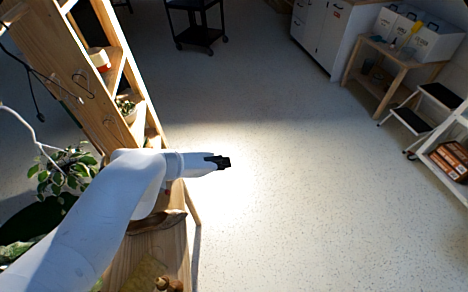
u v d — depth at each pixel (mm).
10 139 2354
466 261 1376
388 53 1926
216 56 3333
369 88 2261
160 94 2749
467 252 1410
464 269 1347
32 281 198
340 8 2210
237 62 3179
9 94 2961
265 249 1494
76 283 225
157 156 381
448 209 1608
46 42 709
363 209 1642
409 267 1377
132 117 1286
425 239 1480
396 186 1753
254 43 3568
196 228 1613
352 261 1417
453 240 1465
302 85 2725
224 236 1566
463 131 1721
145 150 379
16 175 2022
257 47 3468
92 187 290
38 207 1785
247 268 1423
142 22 4501
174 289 703
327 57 2648
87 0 2058
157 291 725
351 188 1762
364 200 1689
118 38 1173
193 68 3130
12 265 211
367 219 1591
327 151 2022
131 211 297
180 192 967
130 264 786
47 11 648
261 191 1787
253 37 3725
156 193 402
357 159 1946
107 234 273
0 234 1647
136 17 4730
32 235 1631
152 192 386
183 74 3036
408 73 2229
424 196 1685
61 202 717
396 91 2209
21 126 2489
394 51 1945
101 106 933
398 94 2175
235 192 1793
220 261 1459
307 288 1333
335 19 2361
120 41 1187
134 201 301
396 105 2401
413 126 1856
